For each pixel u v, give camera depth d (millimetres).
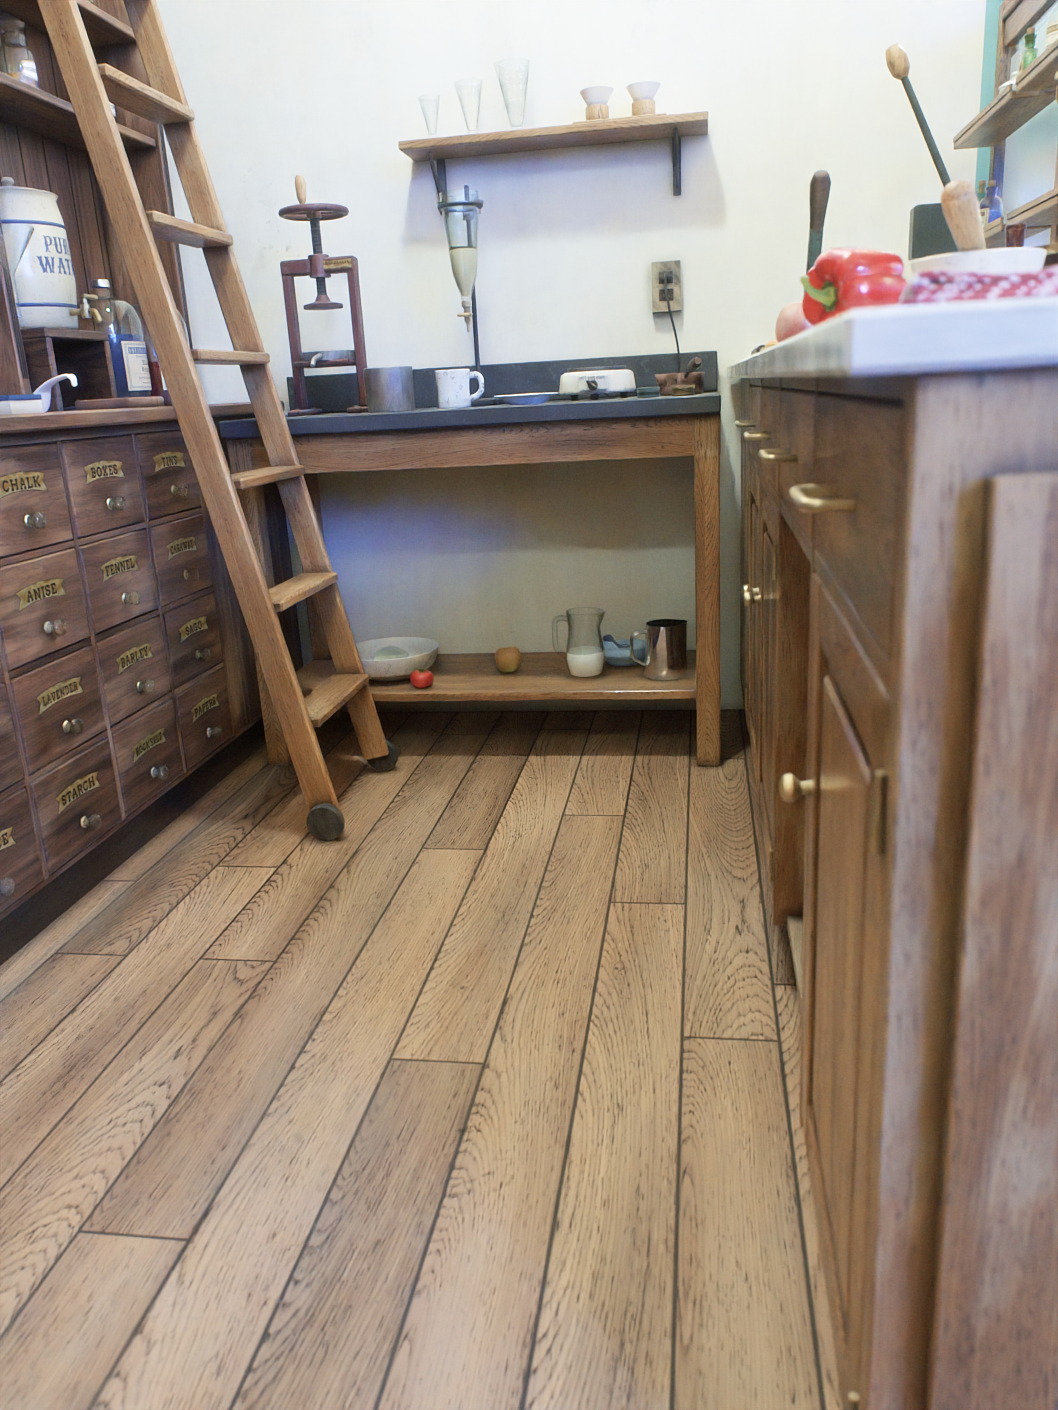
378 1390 1007
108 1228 1226
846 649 776
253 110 2749
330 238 2811
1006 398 515
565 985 1670
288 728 2226
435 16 2621
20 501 1840
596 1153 1301
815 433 969
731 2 2516
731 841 2153
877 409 629
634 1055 1486
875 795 612
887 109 2529
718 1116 1353
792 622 1474
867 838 706
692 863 2065
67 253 2300
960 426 522
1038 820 554
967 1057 599
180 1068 1515
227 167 2799
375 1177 1282
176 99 2259
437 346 2848
